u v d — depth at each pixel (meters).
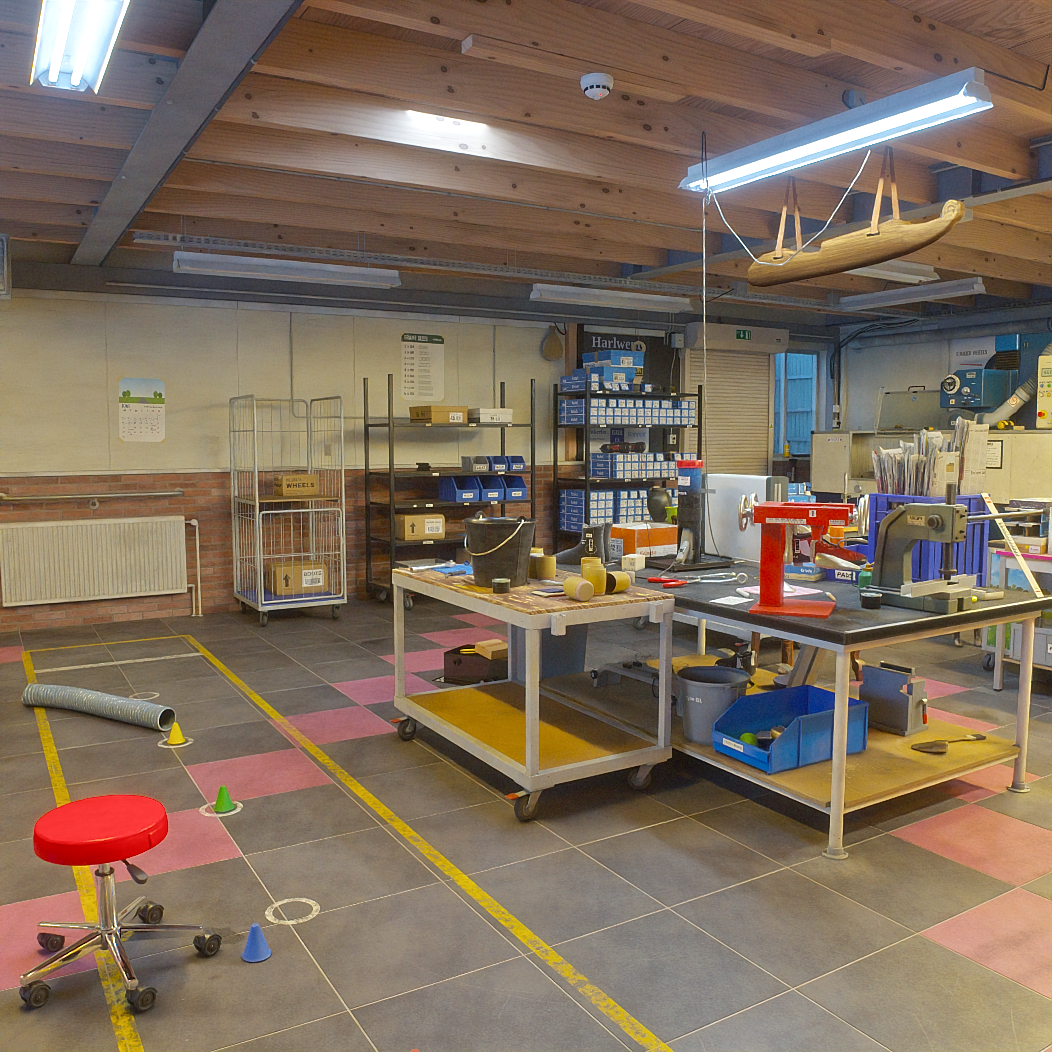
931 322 9.933
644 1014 2.242
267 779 3.828
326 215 5.866
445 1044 2.129
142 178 4.590
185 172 4.853
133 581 7.048
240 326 7.557
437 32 3.029
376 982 2.380
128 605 7.143
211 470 7.365
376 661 5.877
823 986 2.347
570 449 9.198
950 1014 2.212
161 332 7.249
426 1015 2.240
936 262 7.104
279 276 6.435
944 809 3.476
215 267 6.035
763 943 2.560
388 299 8.100
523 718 4.039
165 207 5.373
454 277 8.503
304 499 6.962
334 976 2.406
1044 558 4.815
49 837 2.249
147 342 7.202
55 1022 2.181
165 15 3.100
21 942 2.537
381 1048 2.112
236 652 6.114
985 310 8.885
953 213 3.941
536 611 3.296
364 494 8.060
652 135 4.171
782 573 3.353
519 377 8.924
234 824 3.372
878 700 3.892
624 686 4.592
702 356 9.997
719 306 10.136
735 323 10.151
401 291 8.155
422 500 8.030
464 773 3.907
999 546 5.429
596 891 2.874
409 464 8.232
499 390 8.824
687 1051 2.099
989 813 3.429
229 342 7.523
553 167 4.616
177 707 4.850
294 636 6.615
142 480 7.125
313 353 7.885
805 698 3.839
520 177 5.200
